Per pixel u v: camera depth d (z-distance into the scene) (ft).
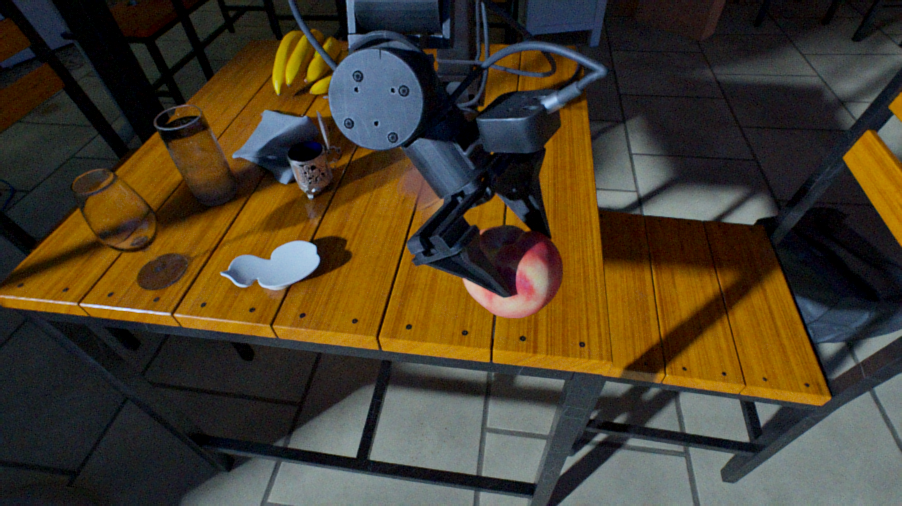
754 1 9.825
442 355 1.784
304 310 1.865
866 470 3.543
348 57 0.919
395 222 2.192
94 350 2.395
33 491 3.504
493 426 3.899
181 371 4.376
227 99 3.074
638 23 9.332
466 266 1.276
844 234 4.397
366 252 2.068
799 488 3.474
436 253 1.143
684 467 3.607
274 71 2.958
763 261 3.078
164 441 3.924
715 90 7.440
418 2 1.034
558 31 8.400
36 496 3.447
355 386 4.202
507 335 1.746
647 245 3.256
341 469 3.204
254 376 4.310
